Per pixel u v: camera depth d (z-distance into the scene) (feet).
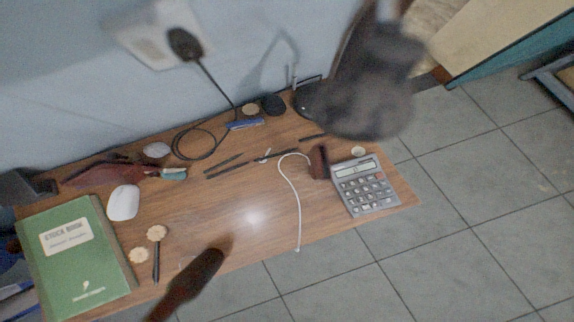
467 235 3.649
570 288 3.395
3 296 2.440
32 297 2.209
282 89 1.758
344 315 3.475
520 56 3.562
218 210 1.589
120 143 1.805
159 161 1.702
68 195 1.677
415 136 4.090
